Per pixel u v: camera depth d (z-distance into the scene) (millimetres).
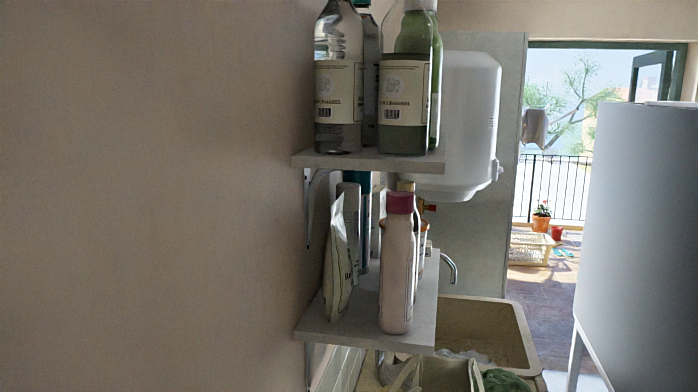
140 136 383
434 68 799
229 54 530
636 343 1617
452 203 2508
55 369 307
